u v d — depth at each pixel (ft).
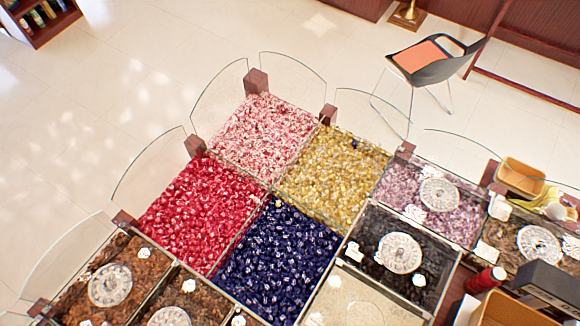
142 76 10.308
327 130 5.920
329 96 9.839
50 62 10.643
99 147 9.150
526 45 10.485
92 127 9.459
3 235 8.044
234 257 4.957
